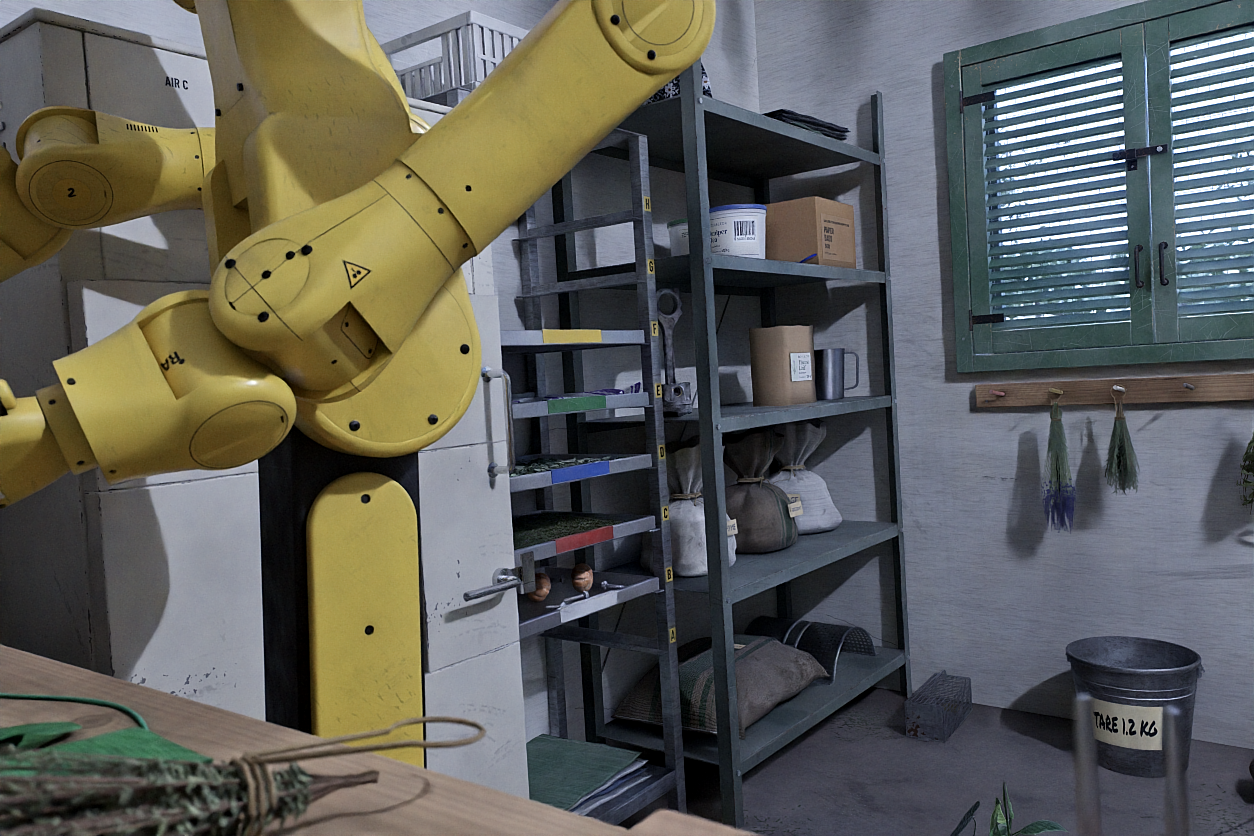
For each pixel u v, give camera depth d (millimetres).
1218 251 2394
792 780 2397
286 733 432
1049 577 2705
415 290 630
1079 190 2565
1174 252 2442
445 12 2112
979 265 2730
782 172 3019
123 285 1026
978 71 2700
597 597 1911
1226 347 2387
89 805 278
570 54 626
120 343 591
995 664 2811
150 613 1040
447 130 624
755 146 2641
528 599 2039
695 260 2120
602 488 2487
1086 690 2379
